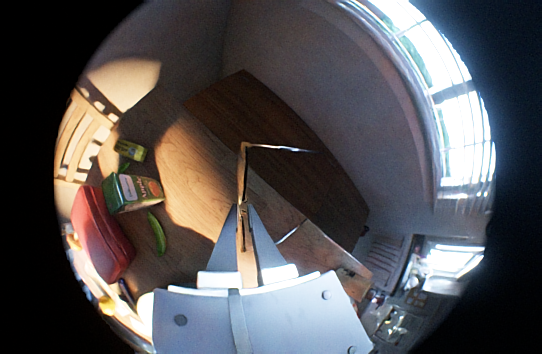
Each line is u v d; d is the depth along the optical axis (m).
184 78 0.482
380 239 0.929
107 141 0.109
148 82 0.289
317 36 0.256
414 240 0.582
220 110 0.516
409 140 0.328
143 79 0.249
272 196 0.260
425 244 0.531
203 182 0.210
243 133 0.552
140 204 0.105
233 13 0.236
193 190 0.201
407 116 0.266
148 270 0.130
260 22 0.273
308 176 0.667
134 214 0.141
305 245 0.279
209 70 0.589
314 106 0.573
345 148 0.659
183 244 0.179
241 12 0.228
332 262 0.312
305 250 0.278
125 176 0.083
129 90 0.216
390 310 1.108
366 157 0.592
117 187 0.065
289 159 0.632
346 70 0.320
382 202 0.740
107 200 0.055
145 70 0.220
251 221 0.109
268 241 0.092
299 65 0.418
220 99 0.519
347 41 0.215
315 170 0.692
